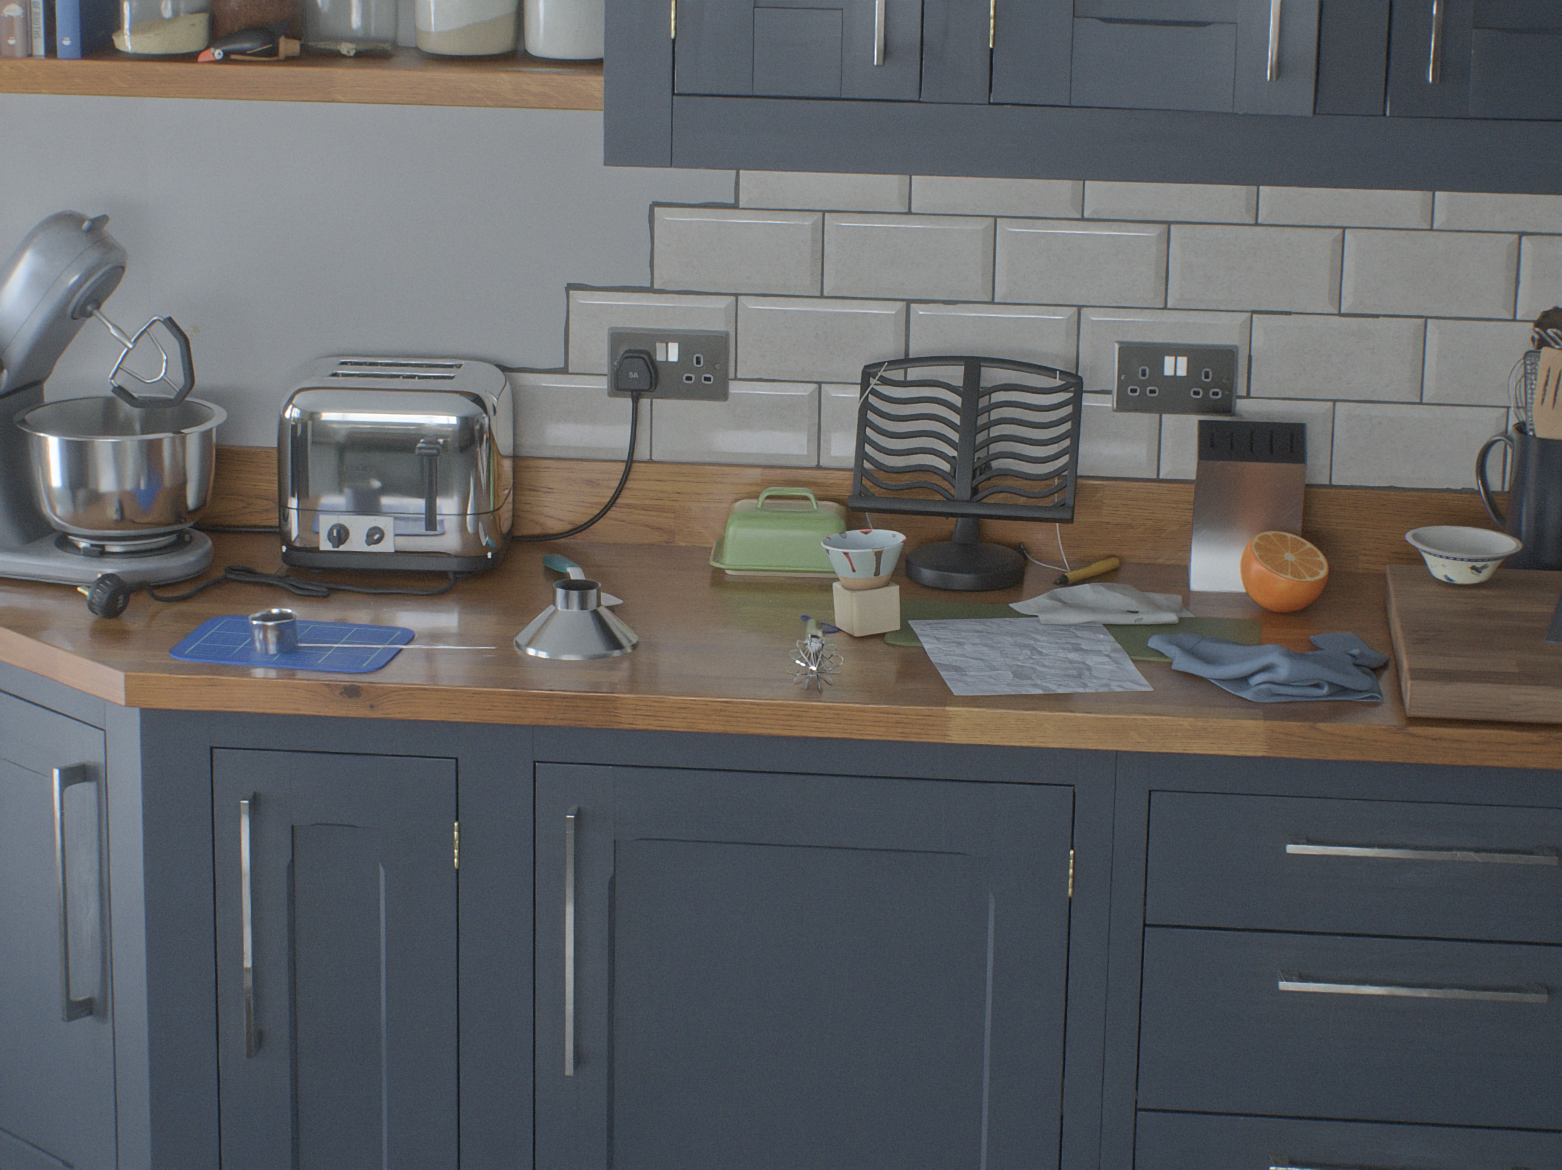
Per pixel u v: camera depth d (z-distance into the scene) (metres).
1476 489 4.566
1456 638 4.151
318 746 4.139
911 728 4.044
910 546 4.637
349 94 4.372
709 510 4.650
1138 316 4.550
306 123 4.595
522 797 4.131
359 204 4.613
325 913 4.196
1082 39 4.137
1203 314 4.543
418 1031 4.211
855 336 4.587
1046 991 4.131
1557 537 4.437
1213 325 4.543
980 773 4.076
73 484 4.387
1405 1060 4.112
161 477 4.396
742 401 4.620
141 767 4.165
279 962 4.206
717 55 4.191
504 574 4.522
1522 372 4.522
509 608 4.379
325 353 4.664
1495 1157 4.130
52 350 4.487
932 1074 4.177
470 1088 4.222
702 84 4.200
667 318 4.603
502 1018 4.198
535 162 4.580
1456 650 4.105
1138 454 4.590
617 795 4.120
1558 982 4.074
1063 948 4.116
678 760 4.104
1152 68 4.129
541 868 4.150
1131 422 4.581
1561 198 4.467
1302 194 4.494
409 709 4.092
